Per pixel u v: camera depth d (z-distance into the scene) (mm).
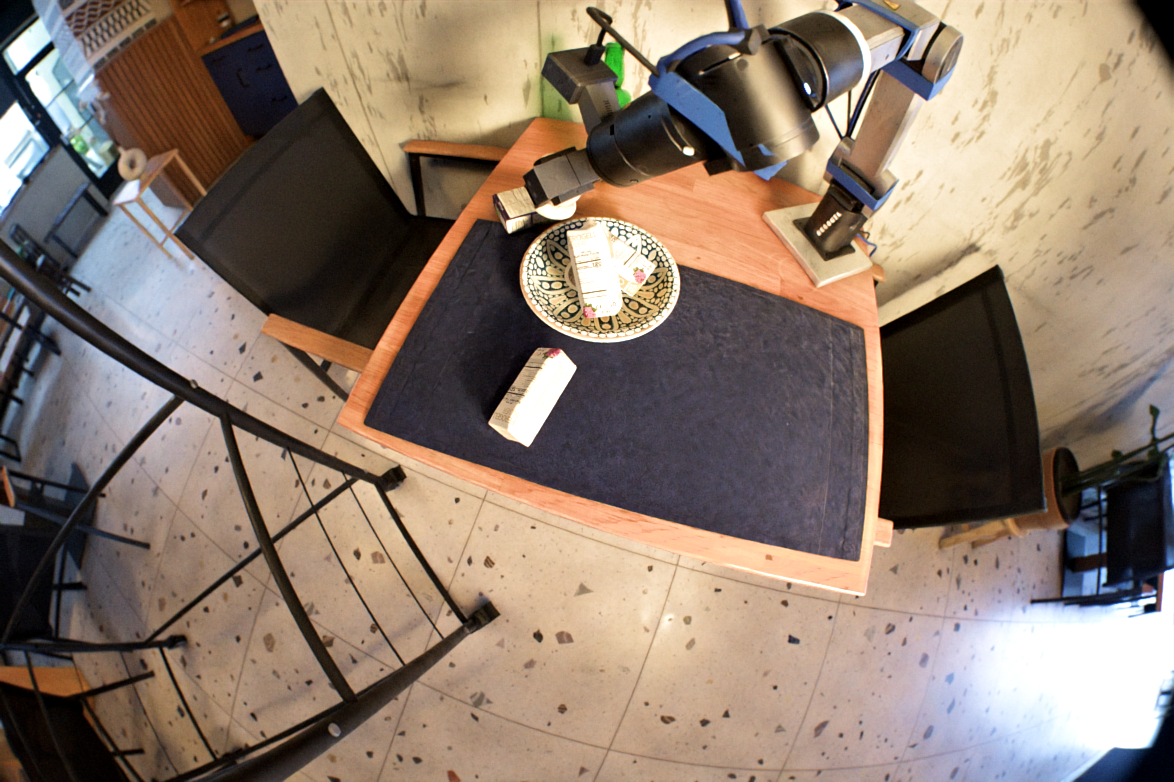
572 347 462
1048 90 166
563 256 509
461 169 883
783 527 375
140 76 956
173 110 1323
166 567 955
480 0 470
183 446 1157
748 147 167
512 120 712
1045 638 692
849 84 150
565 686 900
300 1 467
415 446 419
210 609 917
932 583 935
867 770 673
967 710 675
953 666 781
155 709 684
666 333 469
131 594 879
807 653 898
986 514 358
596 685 900
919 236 558
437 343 466
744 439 416
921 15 125
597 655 937
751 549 372
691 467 405
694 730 828
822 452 407
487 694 887
